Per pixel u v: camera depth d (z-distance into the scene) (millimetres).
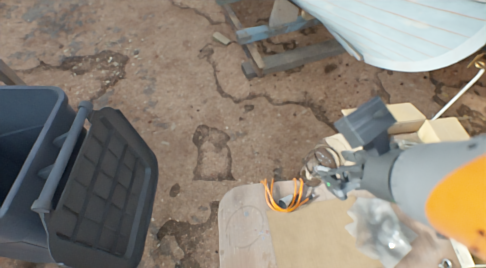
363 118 355
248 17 2653
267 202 853
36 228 891
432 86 2126
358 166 409
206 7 2772
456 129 1099
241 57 2334
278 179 1715
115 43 2494
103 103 2093
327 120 1965
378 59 1636
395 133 1196
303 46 2407
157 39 2516
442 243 782
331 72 2229
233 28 2443
